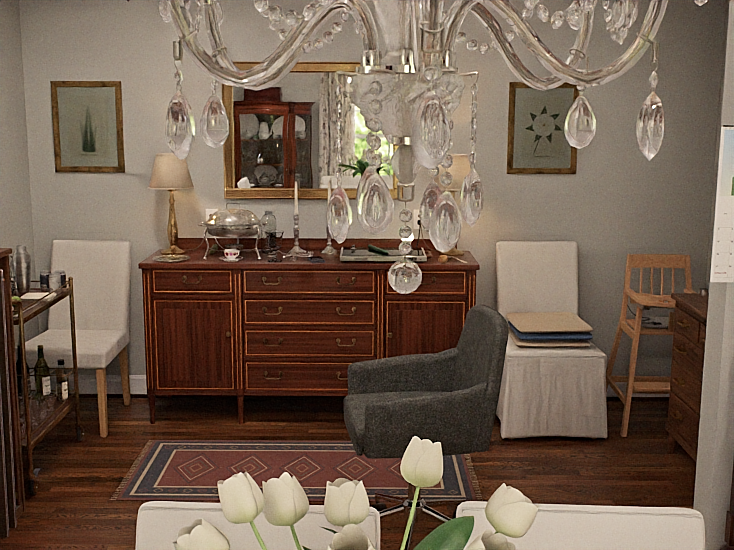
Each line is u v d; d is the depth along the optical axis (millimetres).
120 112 5318
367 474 4444
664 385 4948
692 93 5296
